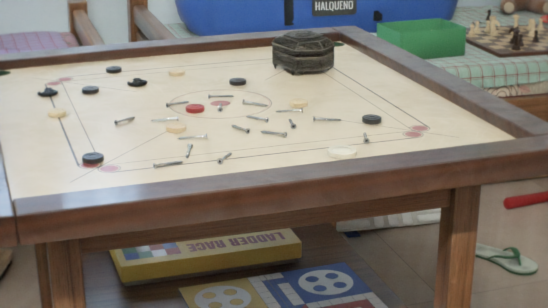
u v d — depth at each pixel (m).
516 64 2.376
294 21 2.599
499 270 2.242
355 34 2.003
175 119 1.493
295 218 1.350
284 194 1.193
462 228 1.427
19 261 2.291
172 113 1.536
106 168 1.295
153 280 1.757
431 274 2.229
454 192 1.405
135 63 1.853
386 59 1.823
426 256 2.322
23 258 2.308
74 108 1.566
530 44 2.524
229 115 1.525
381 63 1.846
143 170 1.288
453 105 1.578
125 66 1.831
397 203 1.392
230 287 1.736
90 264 1.829
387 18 2.672
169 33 2.394
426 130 1.451
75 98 1.623
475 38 2.583
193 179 1.200
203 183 1.187
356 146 1.380
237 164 1.310
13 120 1.506
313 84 1.700
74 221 1.114
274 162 1.317
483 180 1.286
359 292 1.715
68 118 1.514
